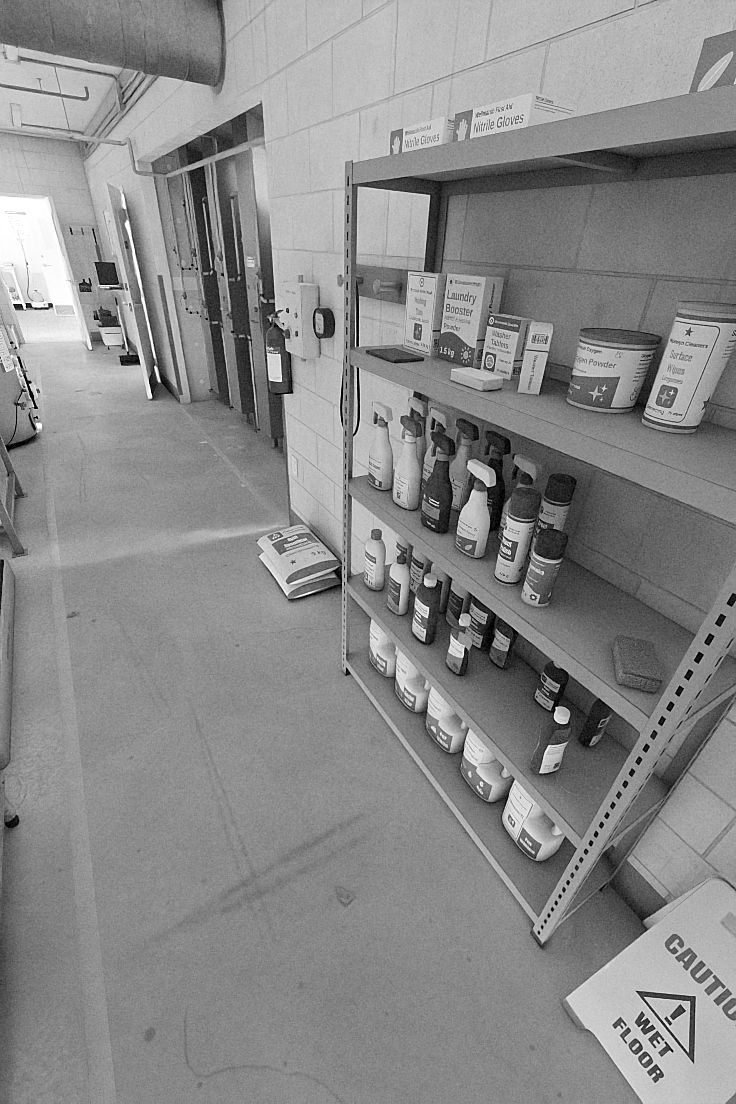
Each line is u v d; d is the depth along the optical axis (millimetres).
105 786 1669
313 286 2059
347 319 1361
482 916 1393
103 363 7133
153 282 5119
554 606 1100
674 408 823
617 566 1170
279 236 2282
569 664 974
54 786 1661
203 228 4509
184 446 4434
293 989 1237
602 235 1000
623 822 1114
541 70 1021
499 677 1479
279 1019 1188
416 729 1808
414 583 1795
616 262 990
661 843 1270
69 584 2617
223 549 2985
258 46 1999
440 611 1720
